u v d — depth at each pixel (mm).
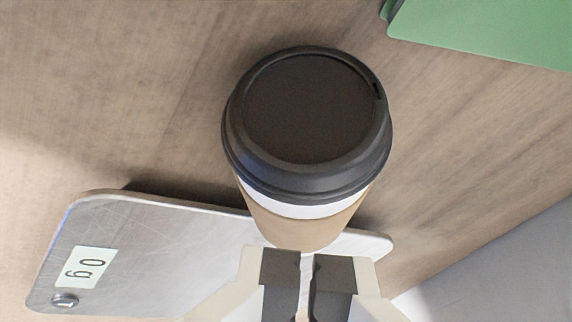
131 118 219
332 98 177
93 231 260
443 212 348
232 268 329
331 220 193
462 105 247
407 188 311
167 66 196
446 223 364
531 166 311
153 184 264
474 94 241
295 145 169
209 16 179
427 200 329
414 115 248
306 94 179
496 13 183
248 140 168
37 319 402
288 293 107
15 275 330
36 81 193
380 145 169
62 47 181
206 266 320
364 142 165
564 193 352
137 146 236
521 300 387
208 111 222
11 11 166
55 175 245
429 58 215
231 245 299
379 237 325
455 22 184
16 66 185
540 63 211
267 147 169
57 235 259
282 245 232
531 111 260
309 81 182
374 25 195
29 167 237
